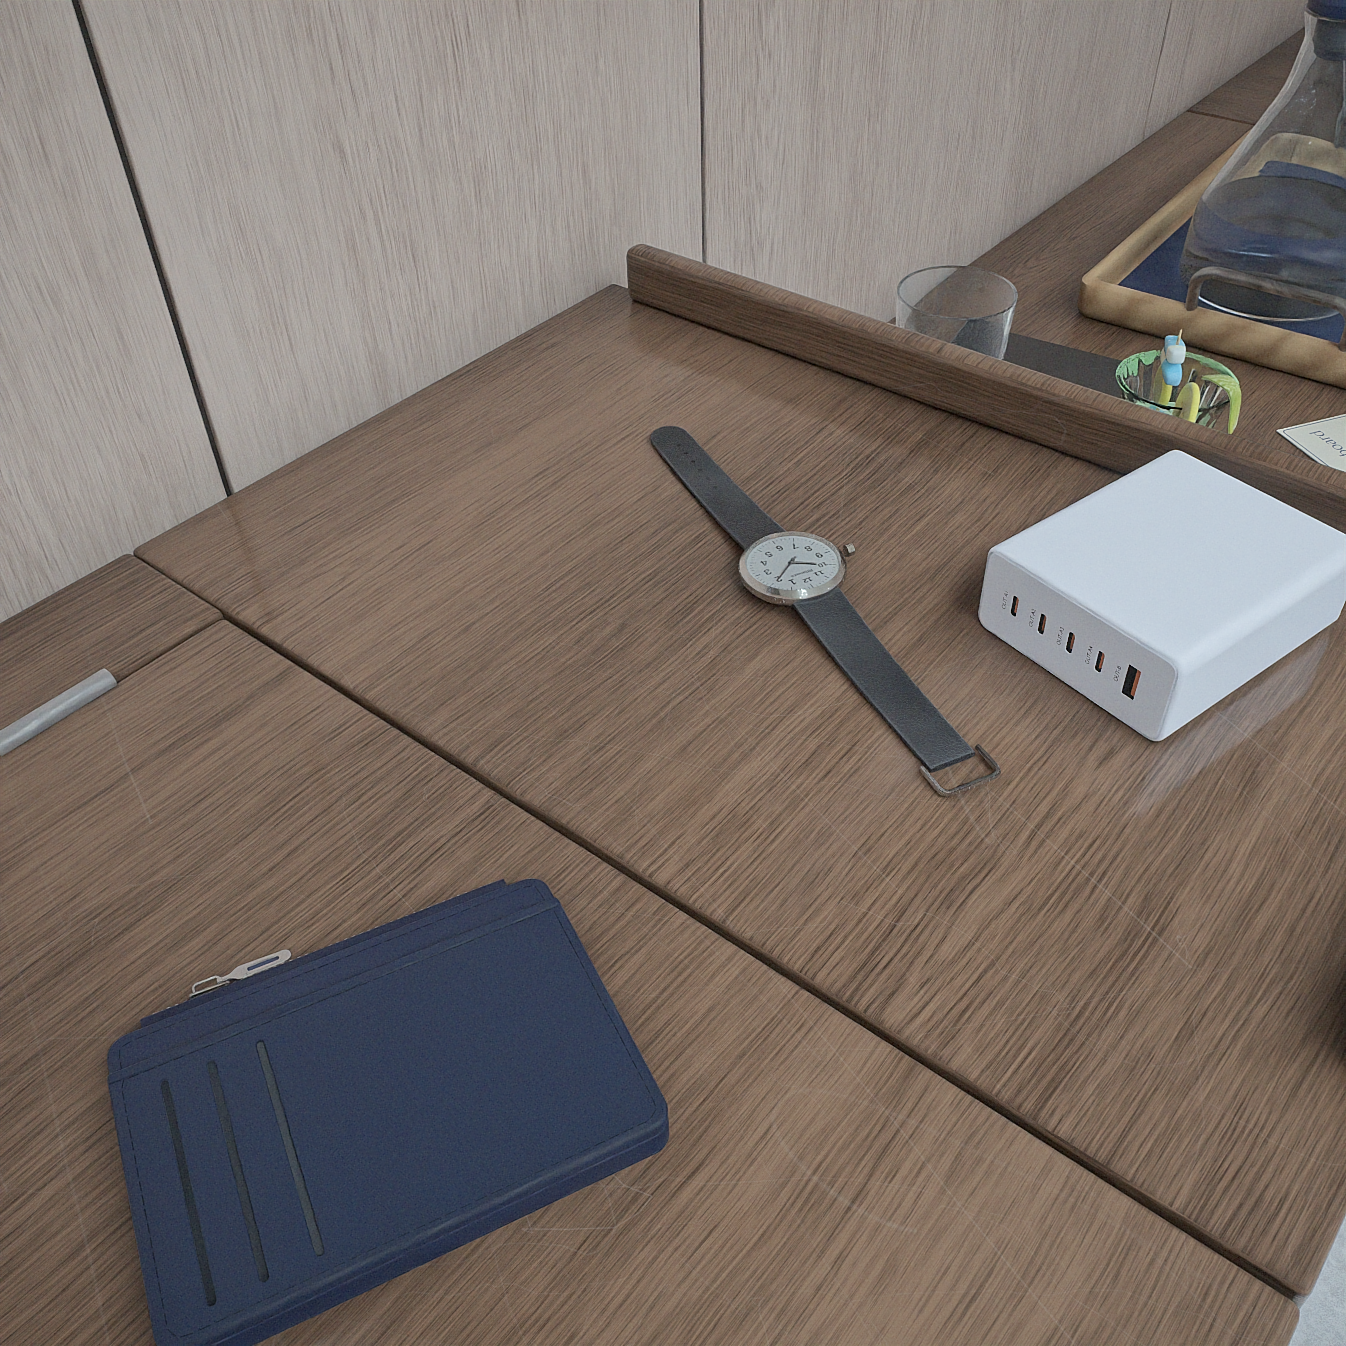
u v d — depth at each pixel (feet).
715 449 1.804
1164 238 3.262
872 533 1.648
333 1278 0.933
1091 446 1.727
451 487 1.752
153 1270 0.940
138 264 1.526
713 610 1.543
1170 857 1.248
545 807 1.319
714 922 1.213
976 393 1.799
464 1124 1.018
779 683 1.445
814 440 1.814
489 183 1.903
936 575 1.581
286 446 1.810
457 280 1.933
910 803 1.308
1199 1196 1.001
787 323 1.948
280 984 1.135
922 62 2.704
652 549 1.636
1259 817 1.282
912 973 1.158
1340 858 1.241
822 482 1.737
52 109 1.378
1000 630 1.478
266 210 1.630
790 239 2.590
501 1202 0.974
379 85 1.685
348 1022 1.089
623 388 1.935
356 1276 0.945
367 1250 0.946
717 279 1.998
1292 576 1.374
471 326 1.995
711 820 1.299
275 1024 1.090
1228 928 1.185
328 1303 0.950
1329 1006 1.122
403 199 1.792
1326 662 1.446
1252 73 4.226
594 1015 1.088
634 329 2.071
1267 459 1.589
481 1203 0.970
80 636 1.540
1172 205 3.259
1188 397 1.804
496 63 1.821
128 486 1.639
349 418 1.879
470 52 1.778
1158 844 1.260
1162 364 1.854
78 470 1.576
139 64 1.430
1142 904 1.207
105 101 1.431
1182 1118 1.049
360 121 1.685
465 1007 1.097
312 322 1.757
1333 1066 1.079
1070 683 1.420
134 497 1.653
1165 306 2.877
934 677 1.446
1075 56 3.260
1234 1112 1.051
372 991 1.111
